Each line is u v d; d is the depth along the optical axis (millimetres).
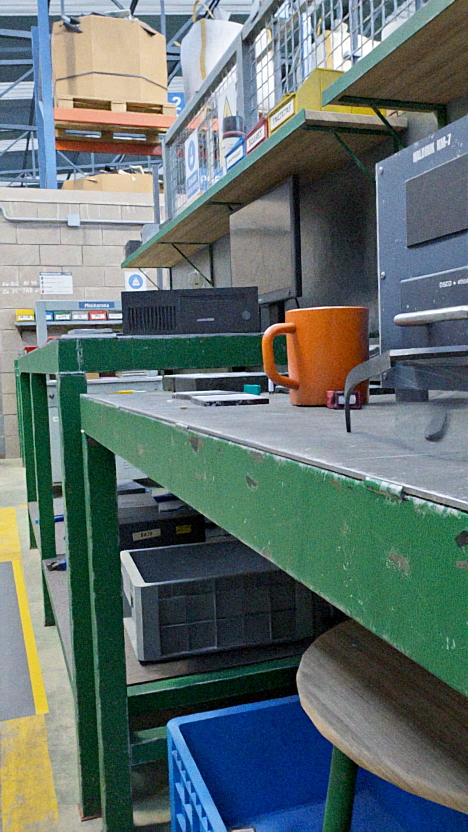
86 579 1306
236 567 1812
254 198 1902
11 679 1923
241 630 1538
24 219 6660
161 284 5259
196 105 2974
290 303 2112
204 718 1254
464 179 570
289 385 678
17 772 1496
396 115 1564
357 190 1693
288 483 356
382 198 694
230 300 1401
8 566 3030
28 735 1646
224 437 453
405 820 1234
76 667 1309
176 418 597
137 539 2195
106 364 1294
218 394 864
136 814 1342
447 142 592
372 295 1656
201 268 2975
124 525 2178
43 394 2293
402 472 279
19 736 1643
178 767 1165
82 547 1300
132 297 1398
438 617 238
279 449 367
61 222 6798
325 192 1853
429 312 545
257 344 1385
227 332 1412
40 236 6744
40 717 1728
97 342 1287
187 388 1021
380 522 271
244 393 877
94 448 1197
